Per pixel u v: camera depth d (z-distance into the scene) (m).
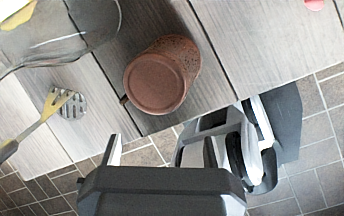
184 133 0.765
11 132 0.617
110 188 0.191
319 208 1.383
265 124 0.926
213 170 0.208
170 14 0.420
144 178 0.200
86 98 0.522
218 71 0.438
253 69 0.423
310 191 1.354
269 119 1.075
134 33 0.446
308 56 0.393
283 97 1.025
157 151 1.483
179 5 0.411
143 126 0.516
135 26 0.441
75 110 0.540
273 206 1.449
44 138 0.595
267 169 0.975
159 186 0.194
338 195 1.323
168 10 0.418
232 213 0.202
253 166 0.598
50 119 0.567
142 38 0.447
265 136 0.926
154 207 0.182
